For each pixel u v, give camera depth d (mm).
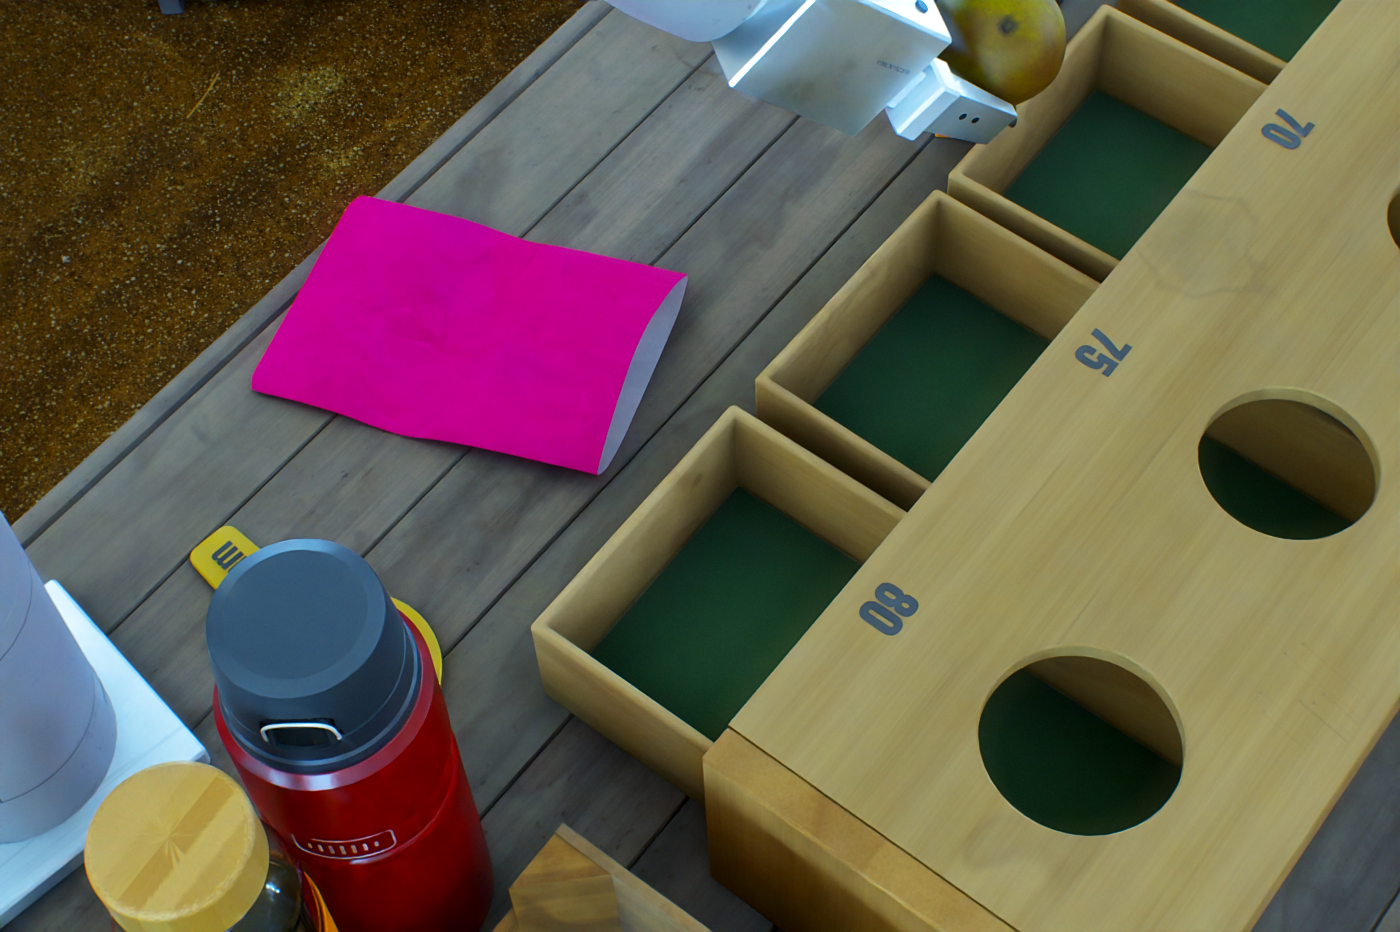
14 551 818
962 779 804
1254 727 813
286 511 1018
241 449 1039
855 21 824
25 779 879
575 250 1093
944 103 867
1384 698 818
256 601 708
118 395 1993
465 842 835
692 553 989
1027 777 923
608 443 1033
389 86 2196
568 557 1000
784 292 1082
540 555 1003
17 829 906
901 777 806
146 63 2224
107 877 665
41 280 2070
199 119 2179
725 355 1062
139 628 986
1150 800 915
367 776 731
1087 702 940
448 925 862
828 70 843
